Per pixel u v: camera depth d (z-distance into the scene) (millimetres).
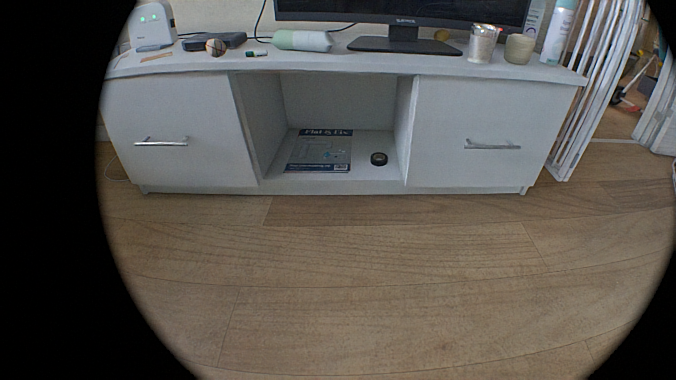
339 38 805
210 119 642
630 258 704
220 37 625
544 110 709
